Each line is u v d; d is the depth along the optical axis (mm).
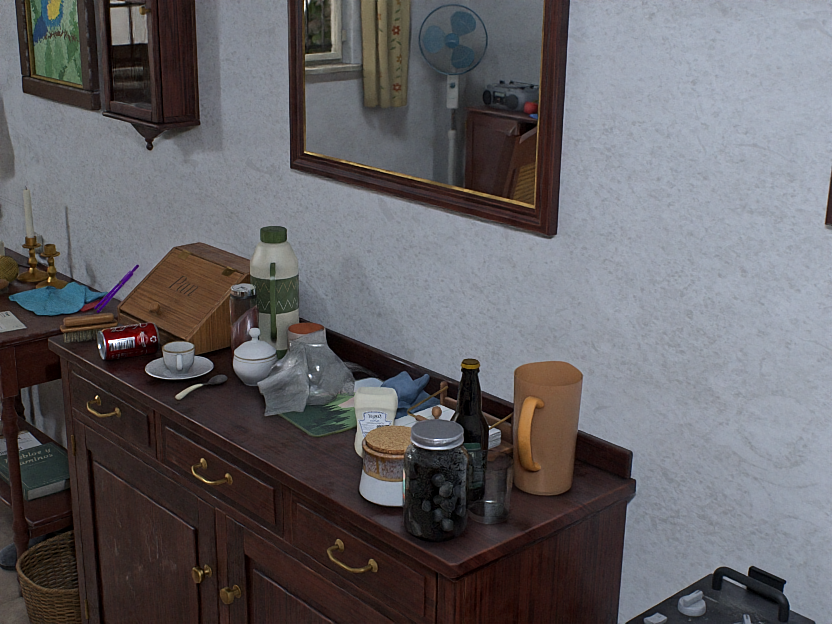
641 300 1960
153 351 2548
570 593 1995
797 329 1755
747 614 1778
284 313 2511
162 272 2740
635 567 2089
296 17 2451
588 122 1968
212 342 2565
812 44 1648
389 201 2384
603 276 2010
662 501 2013
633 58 1875
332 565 2018
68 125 3352
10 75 3566
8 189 3742
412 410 2256
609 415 2063
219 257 2710
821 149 1669
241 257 2713
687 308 1895
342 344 2541
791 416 1792
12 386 3041
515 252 2152
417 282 2370
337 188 2501
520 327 2181
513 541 1830
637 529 2068
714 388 1887
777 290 1767
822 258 1702
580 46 1948
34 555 3159
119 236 3259
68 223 3476
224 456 2215
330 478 2009
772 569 1874
